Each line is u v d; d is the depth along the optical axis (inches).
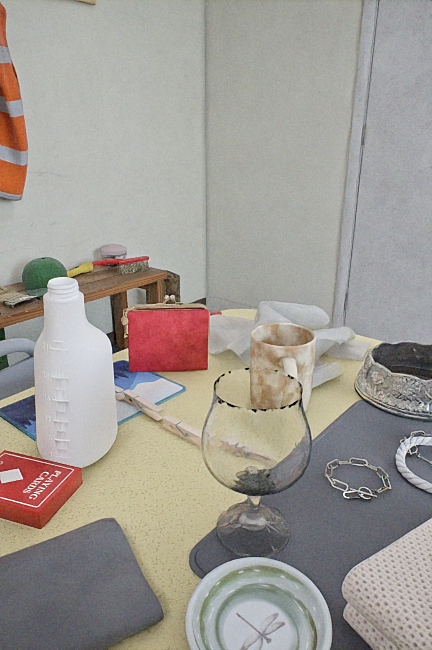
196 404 25.43
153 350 28.13
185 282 120.01
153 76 98.56
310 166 99.56
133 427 23.49
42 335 18.68
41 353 18.71
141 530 17.48
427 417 23.71
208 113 111.32
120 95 93.70
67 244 92.28
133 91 95.74
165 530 17.47
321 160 97.77
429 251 89.98
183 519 17.96
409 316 95.63
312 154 98.60
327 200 99.31
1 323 69.86
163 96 101.63
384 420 23.87
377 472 20.13
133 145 98.65
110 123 93.41
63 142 86.96
